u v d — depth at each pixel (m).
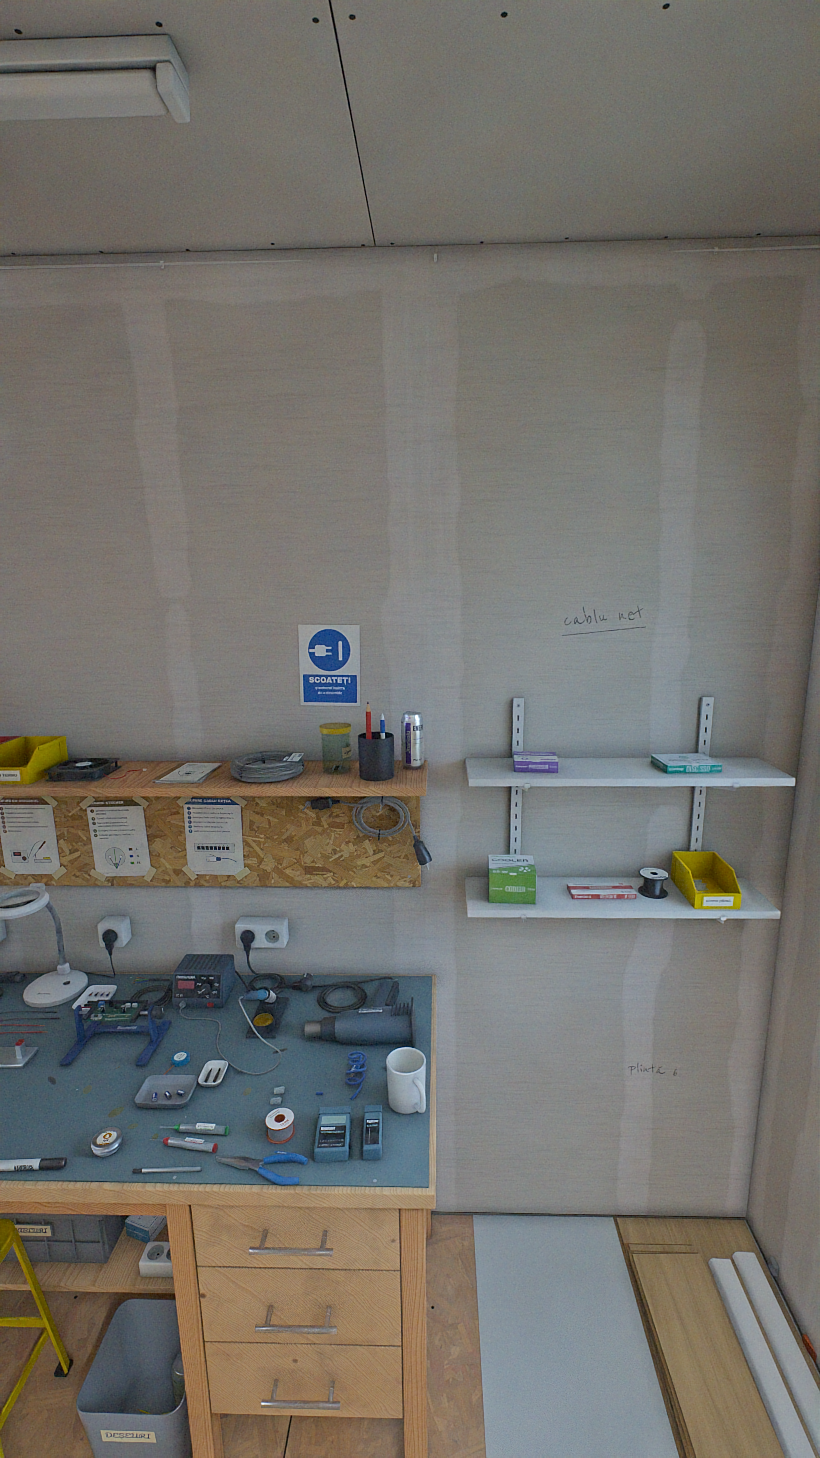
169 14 0.855
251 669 1.655
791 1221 1.706
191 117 1.043
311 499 1.565
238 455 1.549
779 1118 1.765
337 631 1.627
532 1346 1.639
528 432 1.520
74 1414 1.515
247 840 1.731
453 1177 1.960
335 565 1.596
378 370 1.501
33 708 1.693
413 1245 1.223
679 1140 1.911
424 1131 1.291
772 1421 1.478
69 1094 1.394
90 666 1.666
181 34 0.886
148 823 1.729
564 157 1.151
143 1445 1.359
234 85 0.977
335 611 1.619
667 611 1.596
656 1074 1.867
